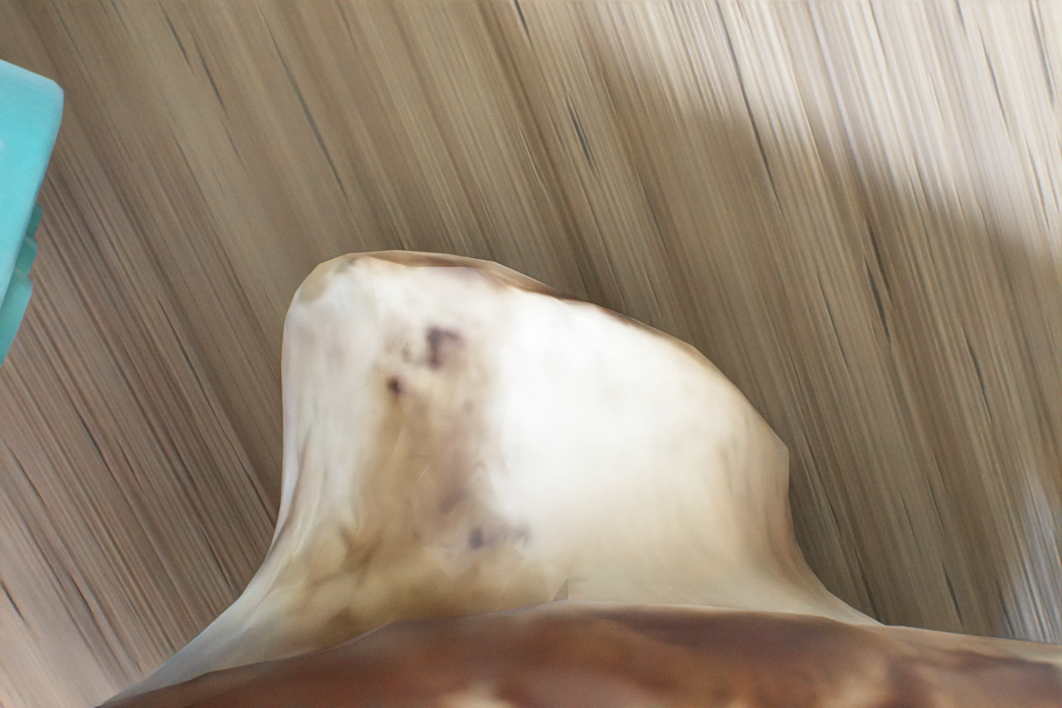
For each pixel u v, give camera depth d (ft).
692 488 0.287
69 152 0.310
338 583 0.286
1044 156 0.300
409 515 0.285
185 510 0.343
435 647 0.242
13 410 0.335
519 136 0.304
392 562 0.284
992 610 0.343
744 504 0.292
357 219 0.312
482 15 0.294
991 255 0.309
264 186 0.311
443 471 0.284
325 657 0.247
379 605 0.282
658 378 0.286
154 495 0.342
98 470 0.340
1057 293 0.312
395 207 0.311
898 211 0.306
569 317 0.283
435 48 0.297
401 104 0.302
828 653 0.245
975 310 0.314
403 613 0.279
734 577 0.284
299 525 0.293
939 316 0.315
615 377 0.284
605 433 0.284
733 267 0.313
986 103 0.296
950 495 0.332
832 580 0.342
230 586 0.351
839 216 0.307
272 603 0.288
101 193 0.313
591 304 0.286
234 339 0.325
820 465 0.330
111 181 0.312
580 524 0.281
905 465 0.329
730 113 0.300
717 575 0.283
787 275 0.313
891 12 0.290
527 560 0.280
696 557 0.284
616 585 0.276
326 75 0.300
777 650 0.243
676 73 0.297
